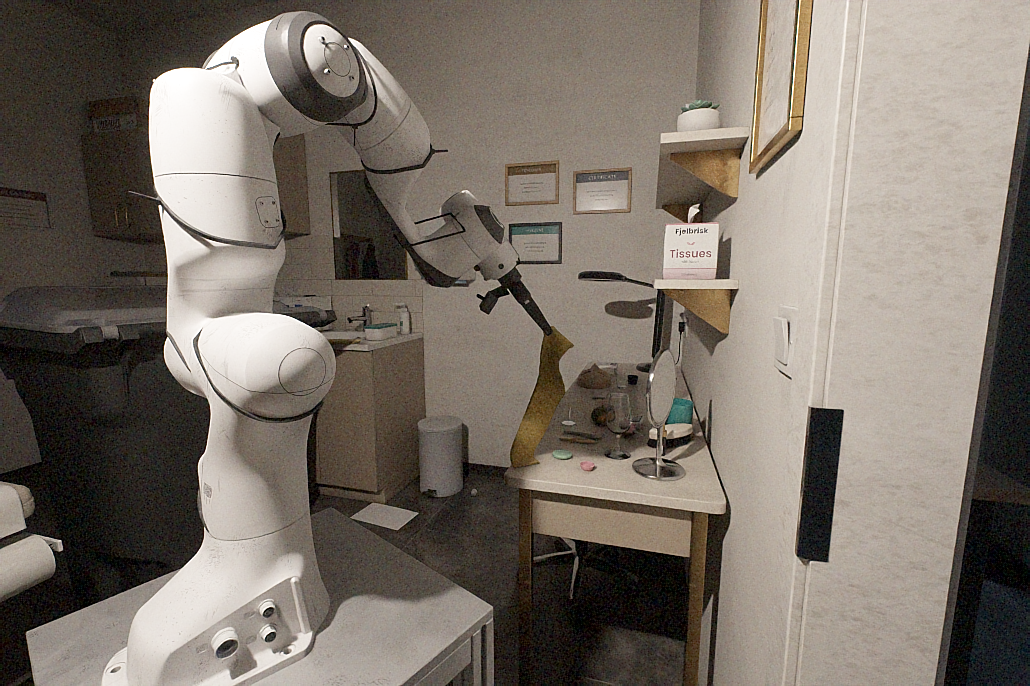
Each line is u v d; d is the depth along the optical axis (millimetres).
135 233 2868
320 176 2795
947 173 399
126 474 1399
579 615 1553
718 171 975
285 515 513
